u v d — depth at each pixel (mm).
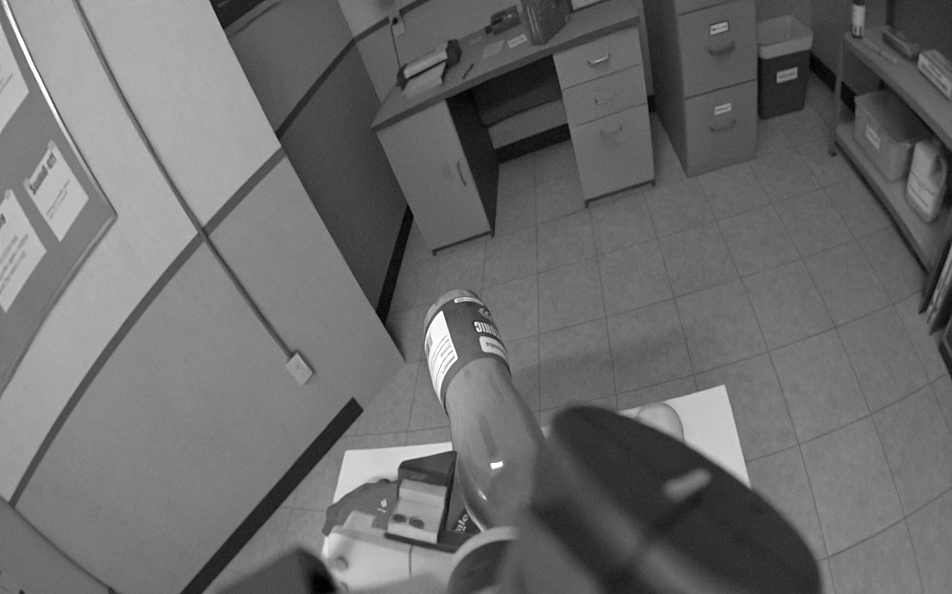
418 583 76
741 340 1280
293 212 1403
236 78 1148
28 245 776
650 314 1527
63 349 927
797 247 1371
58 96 766
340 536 150
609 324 1585
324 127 1893
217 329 1316
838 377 1015
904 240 1103
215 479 1431
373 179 2293
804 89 1735
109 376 1065
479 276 2091
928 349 848
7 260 724
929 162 895
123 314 1068
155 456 1236
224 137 1174
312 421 1678
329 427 1739
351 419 1806
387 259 2309
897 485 725
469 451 240
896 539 651
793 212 1475
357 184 2120
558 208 2163
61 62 747
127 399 1126
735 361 1248
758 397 1135
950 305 780
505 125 2537
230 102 1157
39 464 887
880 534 691
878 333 1001
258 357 1449
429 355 323
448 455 227
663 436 83
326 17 2017
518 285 1936
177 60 1006
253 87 1439
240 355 1398
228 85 1137
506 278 1999
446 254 2324
